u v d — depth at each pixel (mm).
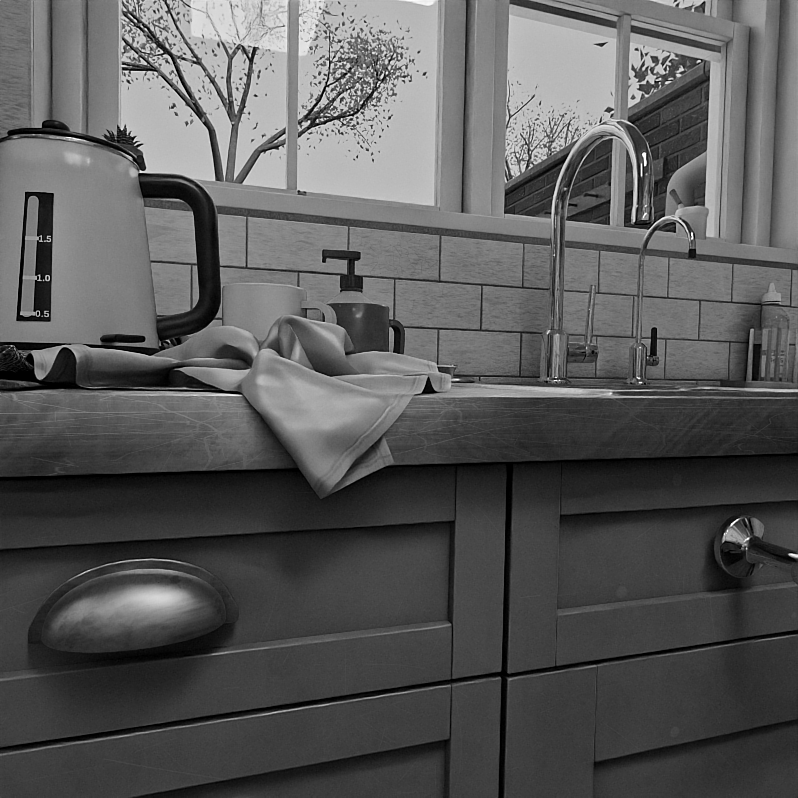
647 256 1122
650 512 445
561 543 422
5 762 314
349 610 377
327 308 588
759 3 1331
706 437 421
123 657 337
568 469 412
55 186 524
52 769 321
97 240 538
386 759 389
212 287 619
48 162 524
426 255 988
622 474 426
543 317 1060
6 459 290
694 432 418
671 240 1143
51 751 321
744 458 460
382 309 725
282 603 363
